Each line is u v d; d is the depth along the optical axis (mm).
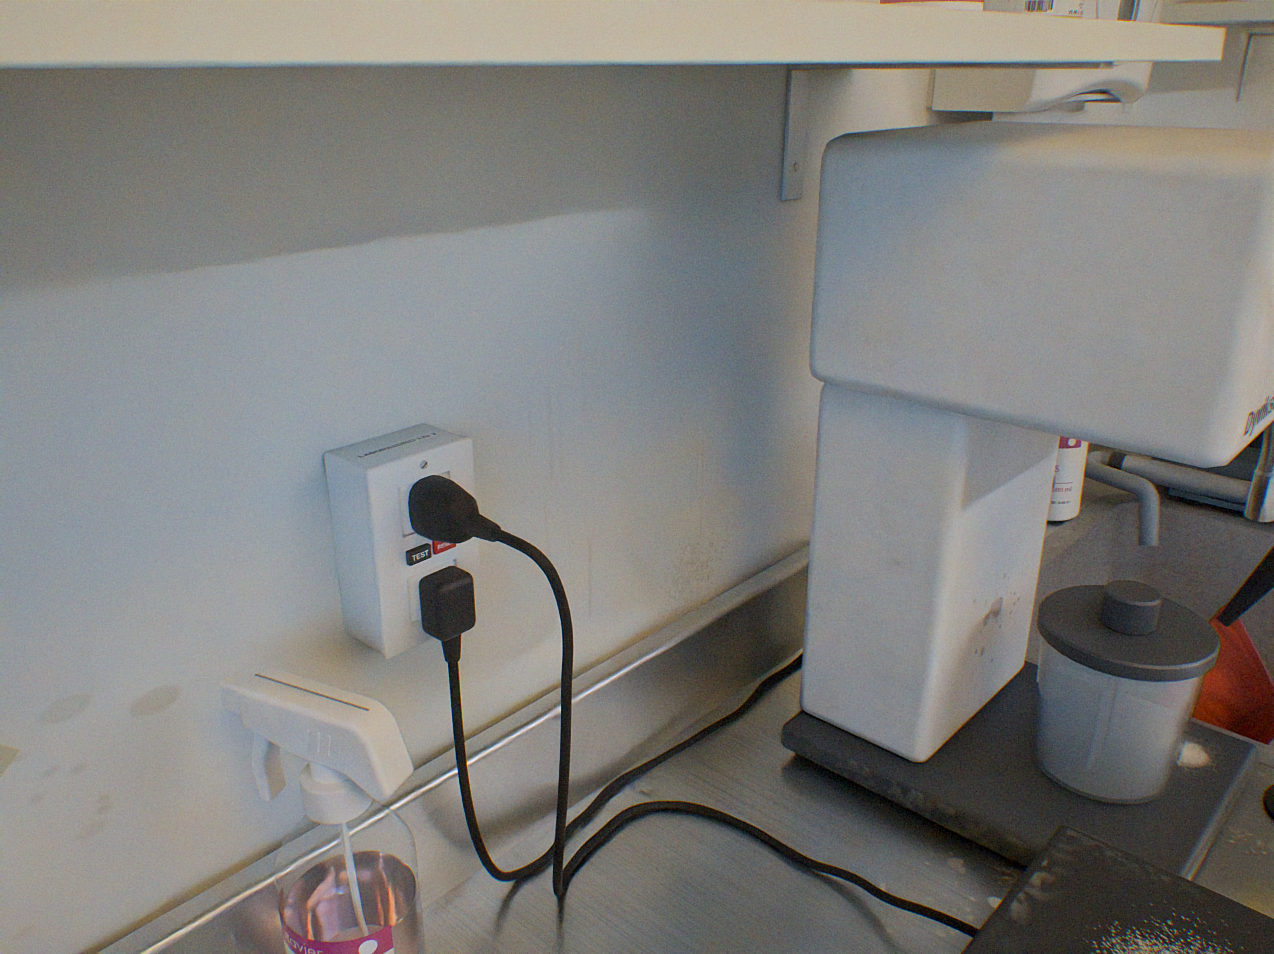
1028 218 561
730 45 316
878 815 742
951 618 706
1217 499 1237
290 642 577
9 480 448
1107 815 696
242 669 516
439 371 607
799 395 907
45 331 444
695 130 720
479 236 604
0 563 454
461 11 243
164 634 520
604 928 646
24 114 418
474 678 693
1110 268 540
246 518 537
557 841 610
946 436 653
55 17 182
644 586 809
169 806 546
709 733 827
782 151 800
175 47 198
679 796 762
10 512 452
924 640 707
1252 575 857
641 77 669
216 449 515
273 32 211
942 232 597
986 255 583
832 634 760
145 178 459
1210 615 1239
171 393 491
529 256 636
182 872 562
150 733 527
